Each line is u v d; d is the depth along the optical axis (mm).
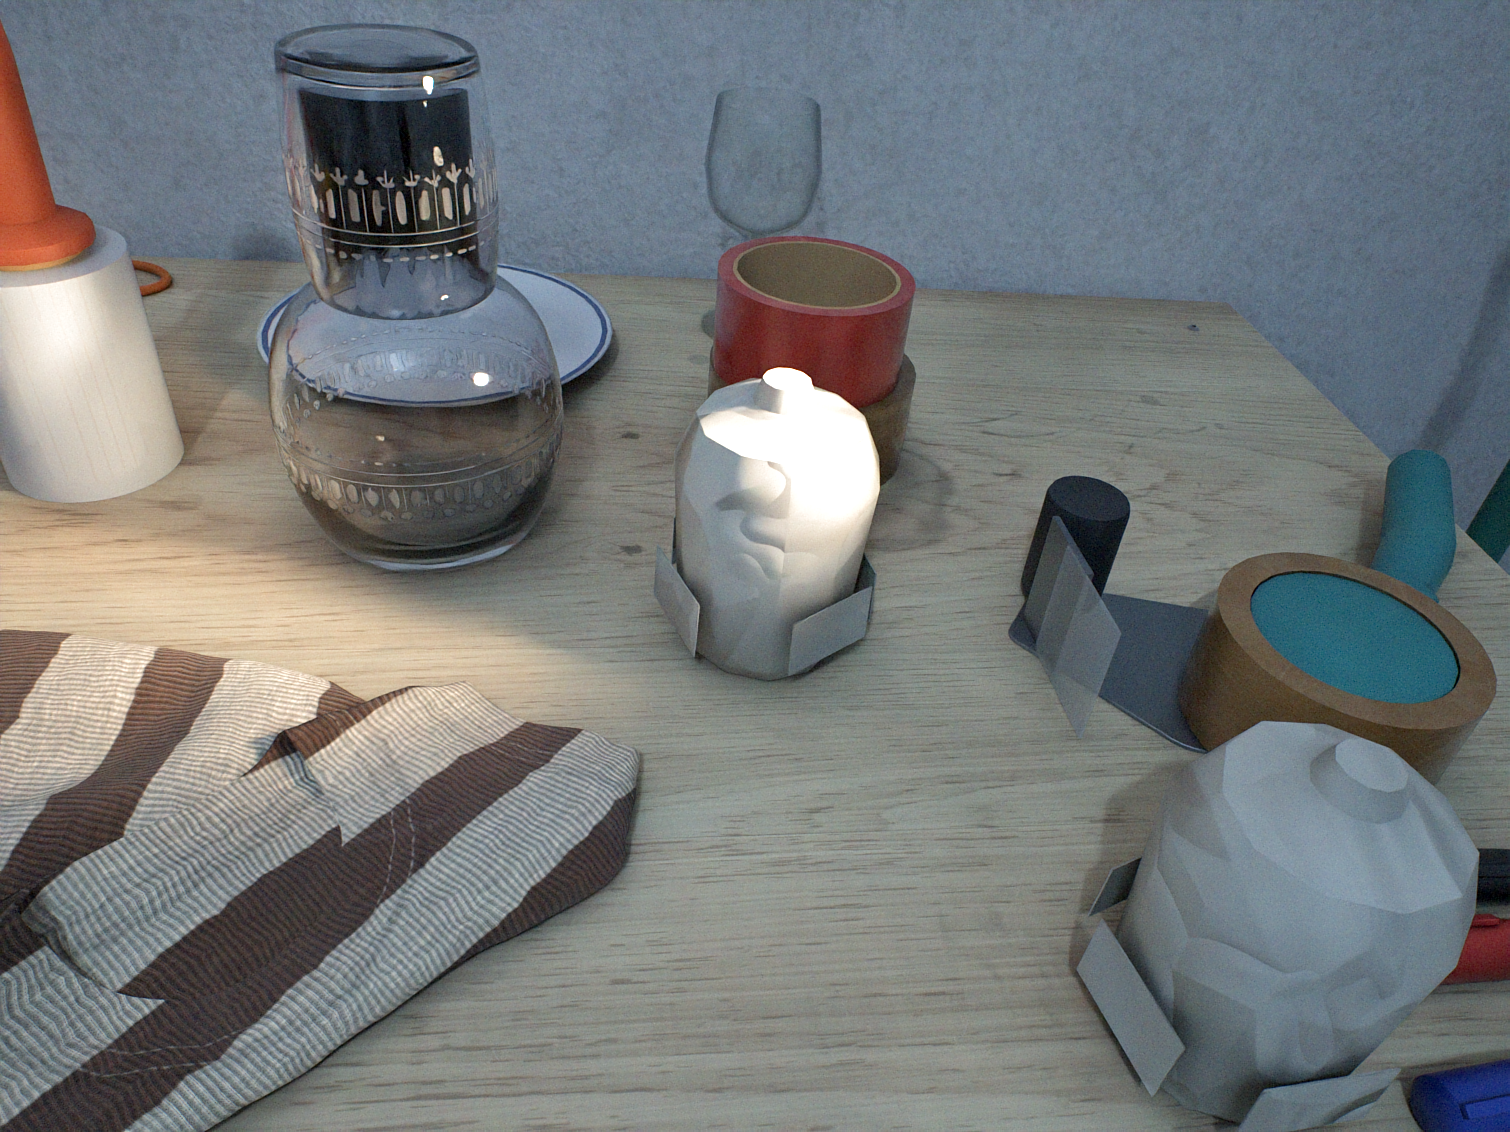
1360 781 252
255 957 302
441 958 305
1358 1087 280
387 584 452
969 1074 308
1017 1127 297
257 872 314
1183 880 273
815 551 384
